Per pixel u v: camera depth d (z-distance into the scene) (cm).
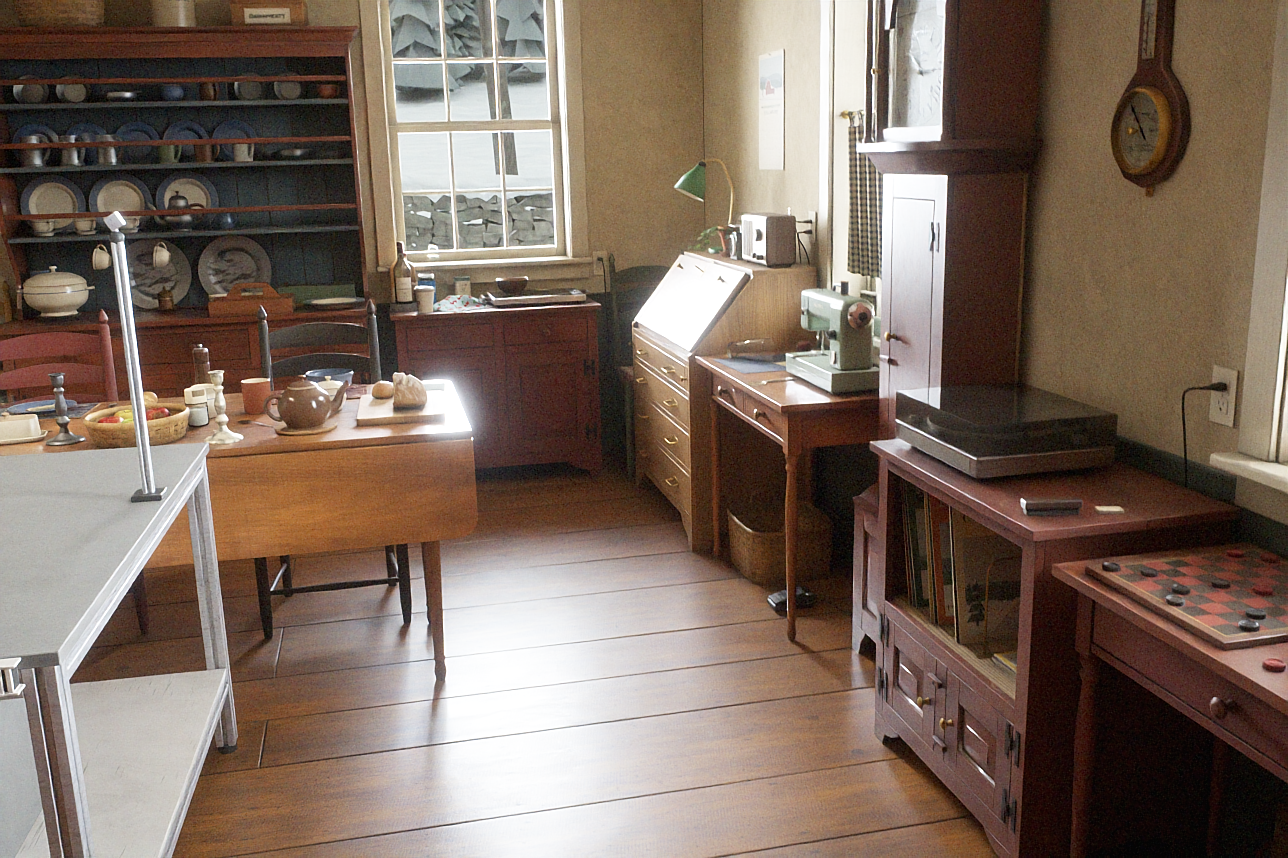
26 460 275.7
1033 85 282.8
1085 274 275.3
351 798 279.1
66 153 493.5
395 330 519.5
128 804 234.1
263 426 334.8
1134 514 224.6
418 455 319.3
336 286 530.0
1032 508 224.5
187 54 489.8
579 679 339.9
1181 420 246.1
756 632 369.9
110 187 516.4
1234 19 222.3
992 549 263.9
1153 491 239.1
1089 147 270.2
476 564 439.2
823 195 424.7
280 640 373.5
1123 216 259.9
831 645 358.6
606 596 403.7
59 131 508.0
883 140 315.3
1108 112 262.2
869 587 340.1
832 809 269.0
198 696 281.4
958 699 255.2
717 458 429.5
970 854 250.4
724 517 445.7
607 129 563.0
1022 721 229.3
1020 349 306.0
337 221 542.5
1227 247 229.0
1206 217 234.1
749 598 398.4
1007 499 236.4
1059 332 287.7
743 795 275.9
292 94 524.6
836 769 286.4
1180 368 245.3
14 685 162.4
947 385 297.7
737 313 429.1
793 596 359.0
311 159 534.0
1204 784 241.6
